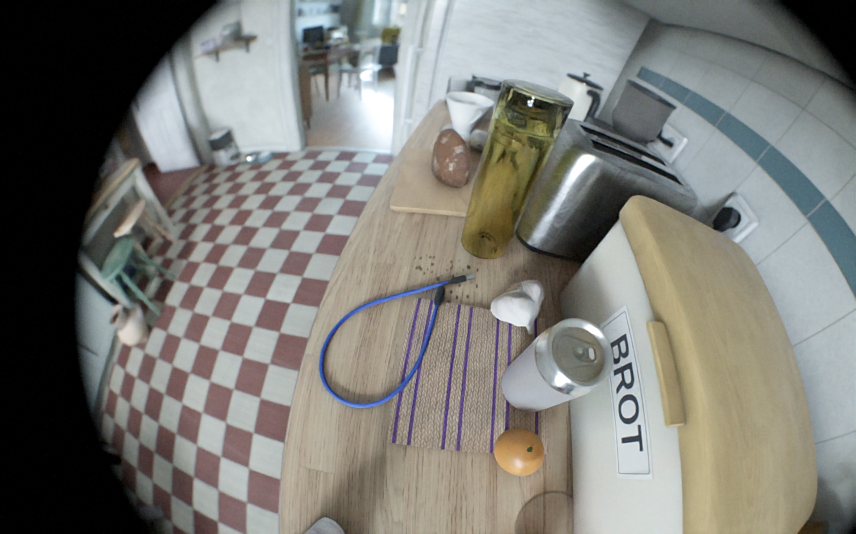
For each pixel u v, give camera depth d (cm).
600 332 21.7
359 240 35.6
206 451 62.9
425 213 41.5
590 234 37.7
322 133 197.0
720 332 17.2
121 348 54.9
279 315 108.4
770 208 28.0
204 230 113.8
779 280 27.0
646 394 19.0
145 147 92.0
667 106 35.2
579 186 30.9
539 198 35.2
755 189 30.5
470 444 25.6
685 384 15.0
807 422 15.6
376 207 39.7
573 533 22.0
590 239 38.7
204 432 66.7
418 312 31.9
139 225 78.1
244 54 80.3
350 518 18.5
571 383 18.7
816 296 20.5
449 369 29.4
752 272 26.2
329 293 30.3
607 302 26.8
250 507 59.8
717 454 11.6
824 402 16.7
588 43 55.2
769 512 9.6
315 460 20.5
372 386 26.4
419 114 80.4
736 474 11.0
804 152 19.4
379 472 22.0
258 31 69.2
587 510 21.4
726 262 24.2
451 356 30.2
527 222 39.1
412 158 47.7
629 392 20.9
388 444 23.8
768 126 24.7
